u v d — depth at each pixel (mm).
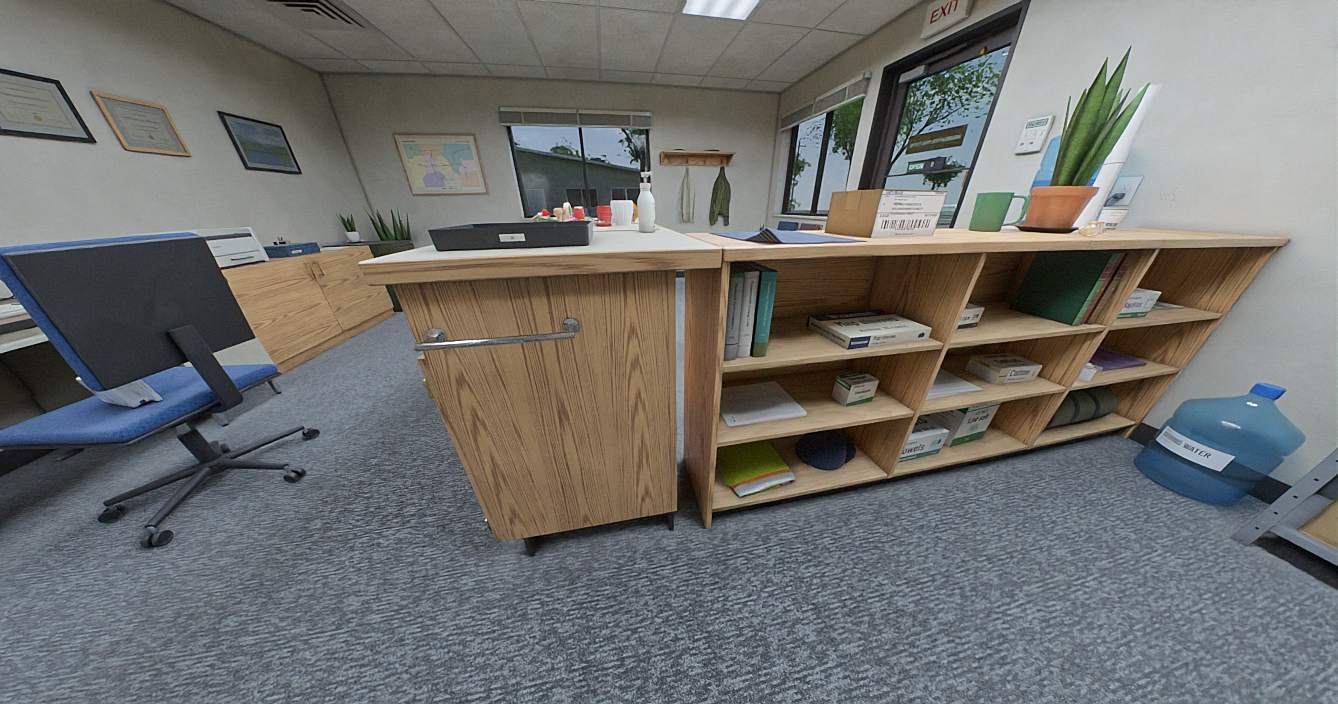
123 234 1726
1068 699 679
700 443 1040
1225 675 695
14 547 988
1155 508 1115
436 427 1602
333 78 3187
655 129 3978
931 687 710
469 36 2612
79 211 1565
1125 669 719
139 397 979
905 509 1144
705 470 1007
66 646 756
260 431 1573
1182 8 1179
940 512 1130
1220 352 1195
